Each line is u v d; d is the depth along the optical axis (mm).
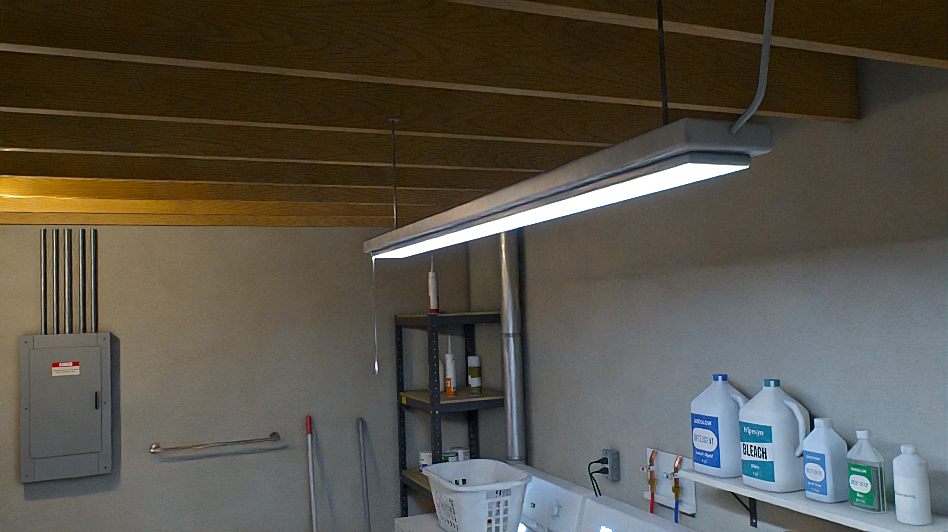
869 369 1938
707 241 2498
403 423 4151
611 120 2133
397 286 4216
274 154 2157
